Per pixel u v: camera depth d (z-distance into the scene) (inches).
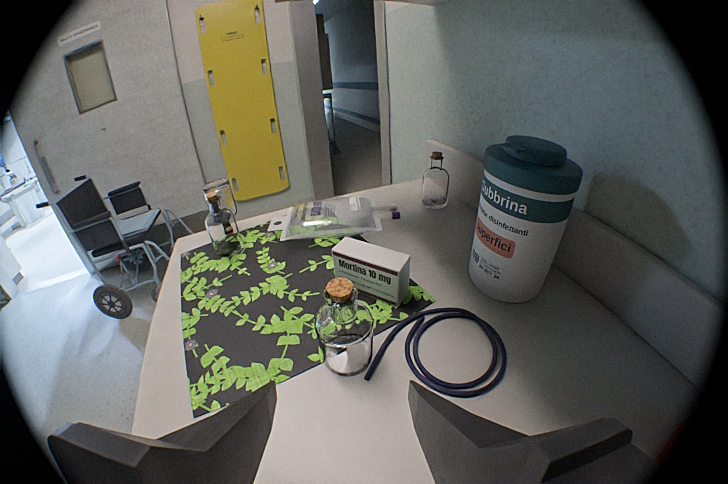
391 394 8.93
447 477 2.71
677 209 6.82
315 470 6.82
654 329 7.90
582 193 11.37
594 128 9.62
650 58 5.96
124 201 62.39
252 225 19.68
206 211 84.00
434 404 3.39
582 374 8.12
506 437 2.33
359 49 183.83
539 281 10.98
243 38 62.41
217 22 57.06
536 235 9.48
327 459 7.12
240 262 15.88
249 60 66.61
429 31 18.03
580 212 11.37
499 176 9.45
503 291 11.54
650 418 5.81
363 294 13.11
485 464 2.08
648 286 8.11
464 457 2.45
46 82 41.95
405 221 18.50
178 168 73.32
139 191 63.00
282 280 14.32
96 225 45.63
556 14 8.82
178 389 9.03
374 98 187.96
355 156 150.01
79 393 38.65
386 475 6.59
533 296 11.61
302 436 7.78
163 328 11.74
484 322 10.86
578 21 8.03
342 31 201.36
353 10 169.83
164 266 77.15
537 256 10.01
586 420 6.66
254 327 11.74
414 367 9.52
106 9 40.76
